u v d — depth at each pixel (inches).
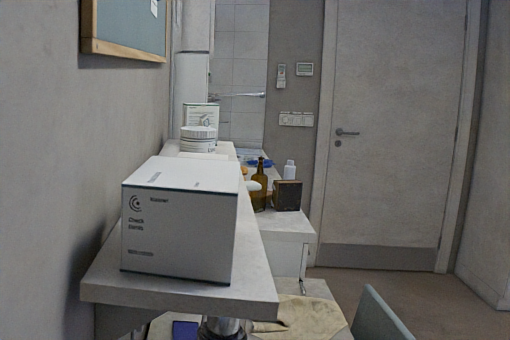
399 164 116.56
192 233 17.88
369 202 120.13
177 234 18.09
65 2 16.47
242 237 23.06
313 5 116.45
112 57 24.88
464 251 111.93
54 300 16.83
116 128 26.89
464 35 107.05
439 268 116.97
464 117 109.75
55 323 17.06
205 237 17.74
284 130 123.46
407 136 114.95
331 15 115.13
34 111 14.08
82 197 20.12
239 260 20.21
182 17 76.87
